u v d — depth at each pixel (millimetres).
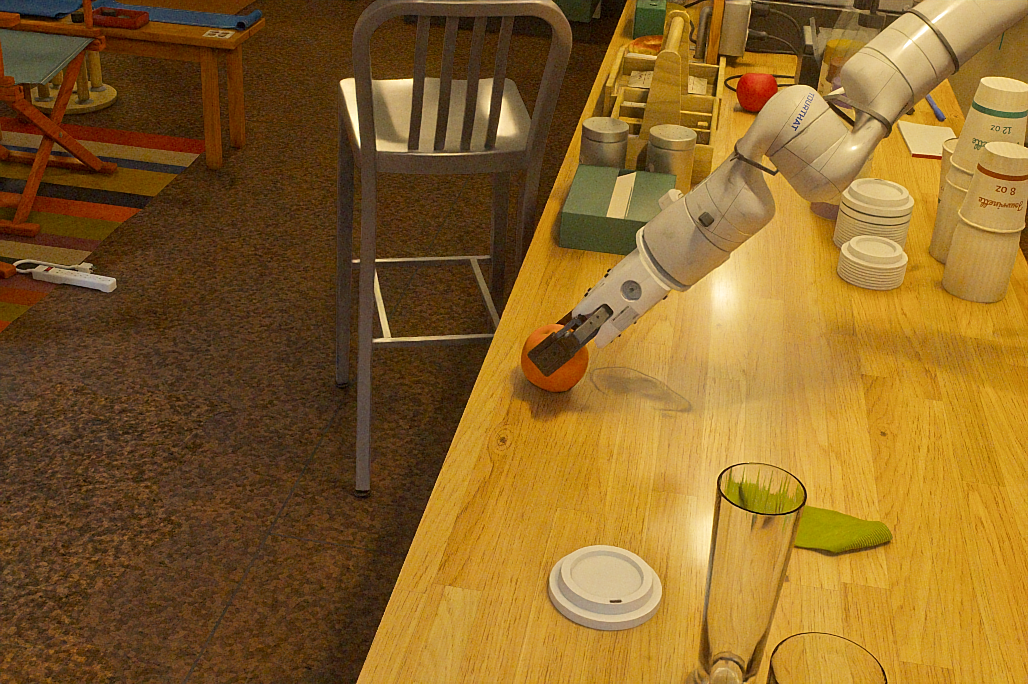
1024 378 1409
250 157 4334
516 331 1436
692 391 1343
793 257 1656
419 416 2969
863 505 1180
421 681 949
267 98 4879
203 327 3279
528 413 1286
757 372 1386
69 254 3604
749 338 1454
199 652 2249
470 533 1109
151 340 3205
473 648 983
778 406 1326
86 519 2558
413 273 3625
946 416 1328
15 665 2192
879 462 1244
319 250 3722
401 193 4133
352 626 2332
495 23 5878
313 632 2312
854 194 1657
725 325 1478
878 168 1966
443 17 5907
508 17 2207
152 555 2474
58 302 3352
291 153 4388
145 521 2564
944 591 1076
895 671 987
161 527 2551
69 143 3892
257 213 3928
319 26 5795
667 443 1252
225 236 3769
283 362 3148
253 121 4646
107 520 2559
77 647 2240
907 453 1261
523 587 1050
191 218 3868
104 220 3818
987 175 1511
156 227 3797
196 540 2522
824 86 1807
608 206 1640
